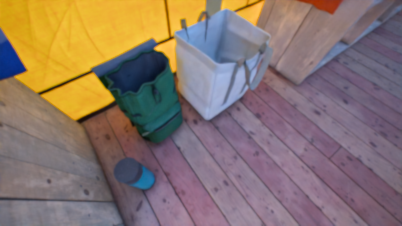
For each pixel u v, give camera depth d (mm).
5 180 306
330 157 807
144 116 600
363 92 1015
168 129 718
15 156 358
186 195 714
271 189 728
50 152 481
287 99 983
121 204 694
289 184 739
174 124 732
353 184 741
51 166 449
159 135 711
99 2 545
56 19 513
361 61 1158
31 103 535
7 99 439
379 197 715
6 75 365
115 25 628
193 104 896
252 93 1004
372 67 1128
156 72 673
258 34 689
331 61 1156
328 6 681
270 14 945
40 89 635
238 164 783
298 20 841
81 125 856
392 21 1419
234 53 882
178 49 692
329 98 989
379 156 808
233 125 890
